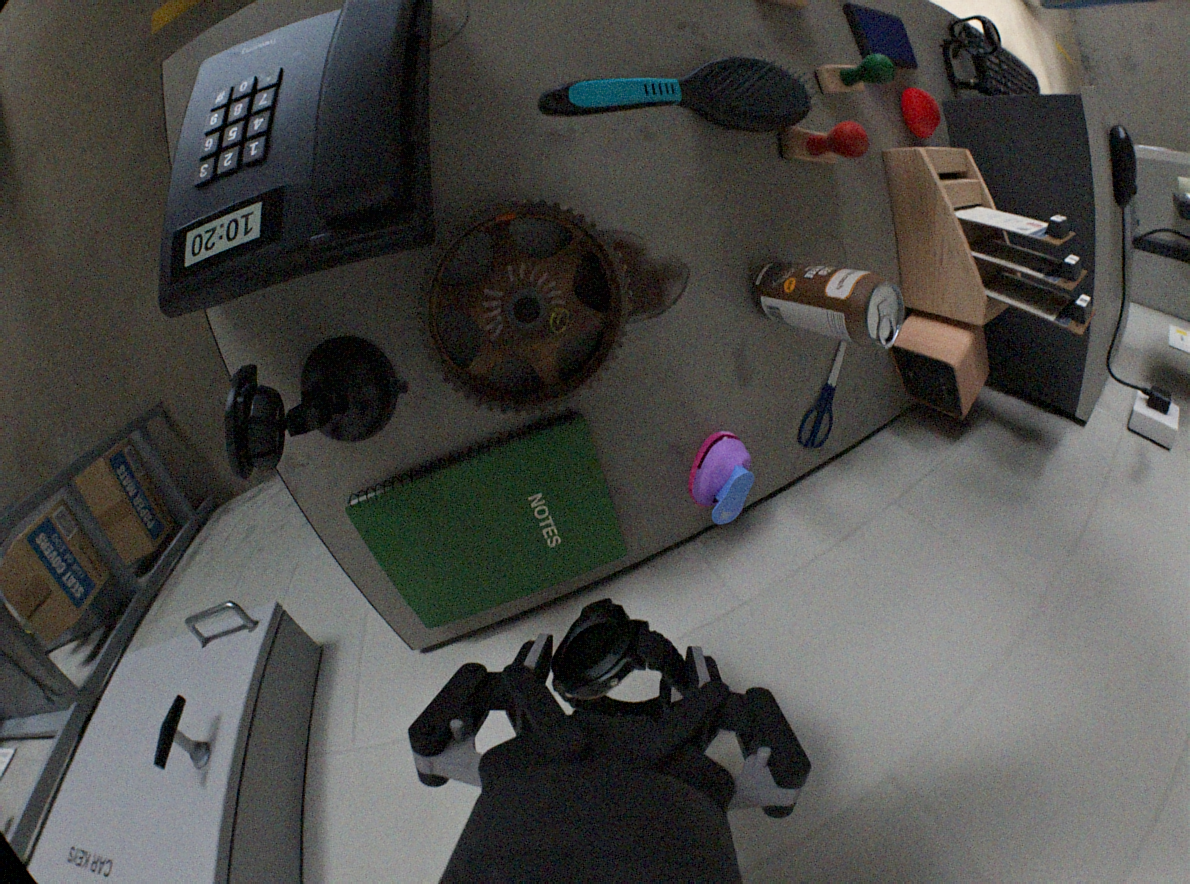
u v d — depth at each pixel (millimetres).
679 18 239
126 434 575
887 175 360
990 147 327
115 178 426
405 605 338
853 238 374
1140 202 403
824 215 352
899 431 486
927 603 275
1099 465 283
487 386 302
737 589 363
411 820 199
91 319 527
